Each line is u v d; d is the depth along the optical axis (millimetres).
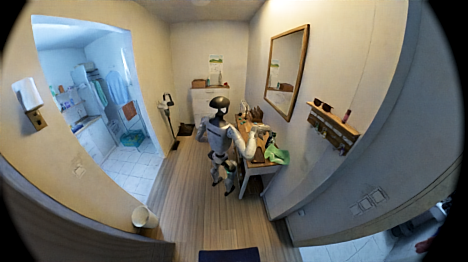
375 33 122
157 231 805
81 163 379
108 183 586
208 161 1847
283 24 674
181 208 1116
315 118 526
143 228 787
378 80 171
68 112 911
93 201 391
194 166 1736
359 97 261
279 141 998
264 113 1374
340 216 379
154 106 1500
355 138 280
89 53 1054
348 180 406
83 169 383
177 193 1292
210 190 1386
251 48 1687
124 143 2035
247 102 2253
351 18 180
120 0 406
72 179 285
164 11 984
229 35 1753
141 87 1139
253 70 1711
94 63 1206
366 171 305
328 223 445
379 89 174
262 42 1191
